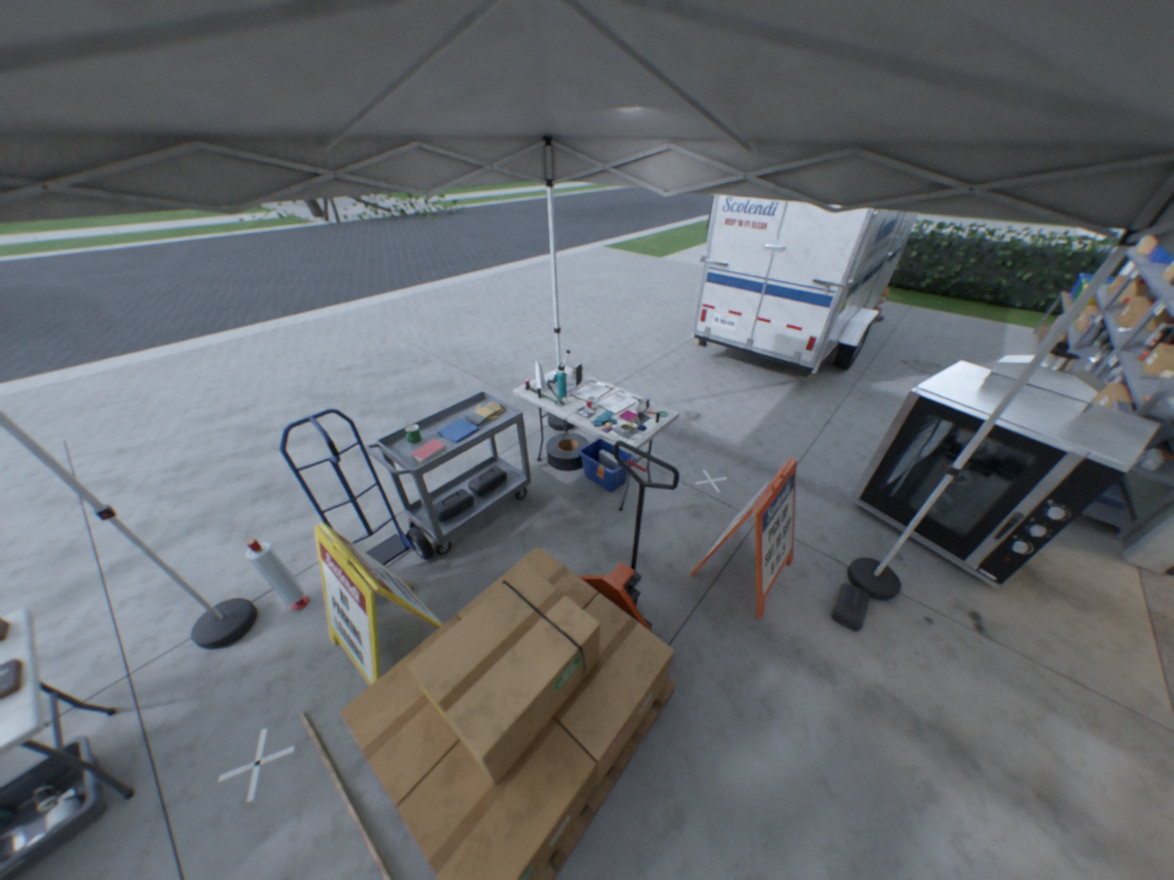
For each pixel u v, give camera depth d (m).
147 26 0.597
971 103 1.356
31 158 1.380
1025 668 2.324
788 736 2.048
